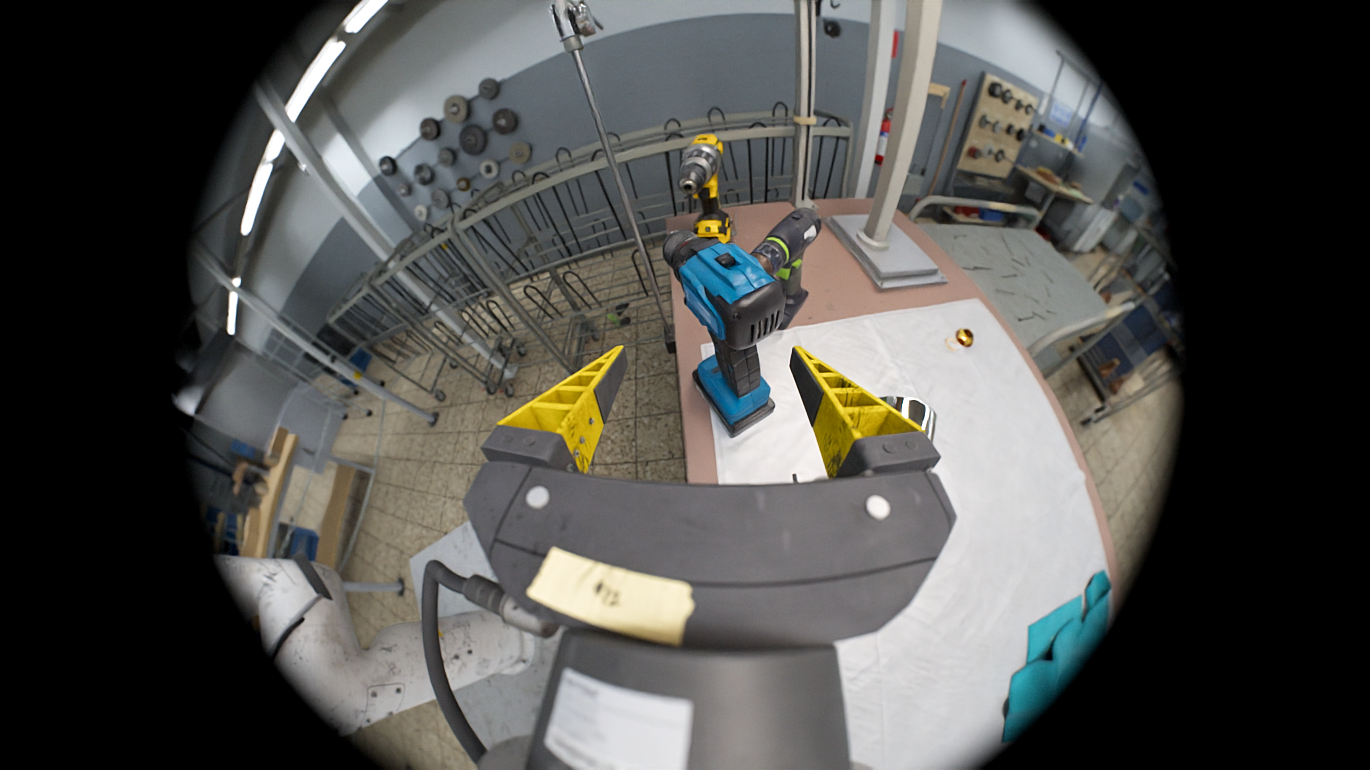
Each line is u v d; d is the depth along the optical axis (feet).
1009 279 1.406
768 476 1.054
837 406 0.294
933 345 1.193
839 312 1.460
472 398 5.714
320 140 2.147
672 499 0.181
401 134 3.445
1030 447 0.703
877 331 1.325
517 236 6.956
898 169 1.120
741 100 4.499
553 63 3.399
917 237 1.754
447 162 4.416
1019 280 1.371
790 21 2.848
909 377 1.136
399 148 3.697
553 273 4.507
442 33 2.042
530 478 0.196
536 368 5.810
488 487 0.187
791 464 1.059
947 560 0.627
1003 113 2.798
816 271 1.689
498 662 0.560
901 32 2.407
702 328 1.579
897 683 0.407
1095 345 1.952
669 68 3.859
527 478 0.196
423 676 0.285
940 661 0.391
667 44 3.405
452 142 4.173
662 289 6.451
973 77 2.556
